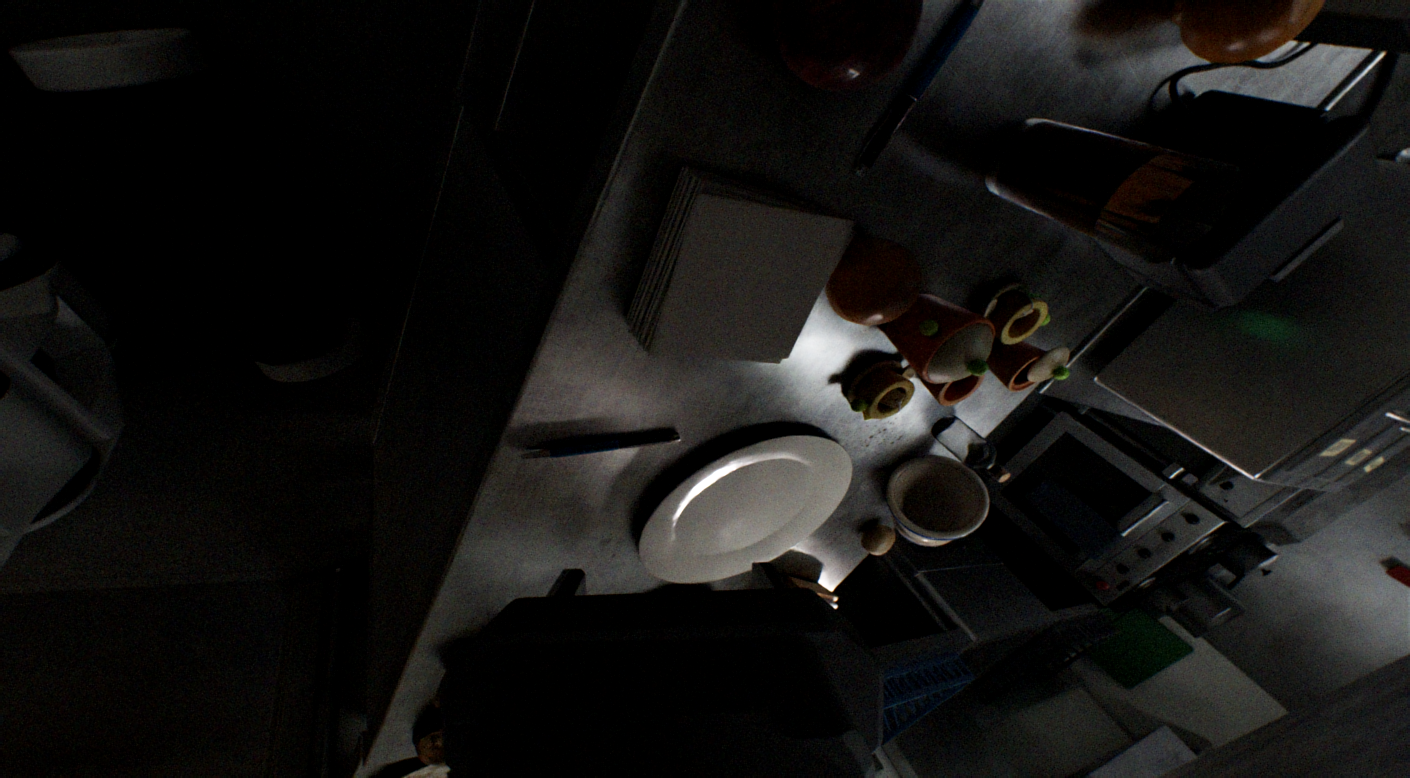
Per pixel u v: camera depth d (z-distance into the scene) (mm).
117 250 844
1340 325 567
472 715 147
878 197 419
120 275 866
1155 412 680
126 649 1602
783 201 374
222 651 1758
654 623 151
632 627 149
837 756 110
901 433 674
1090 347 711
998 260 523
